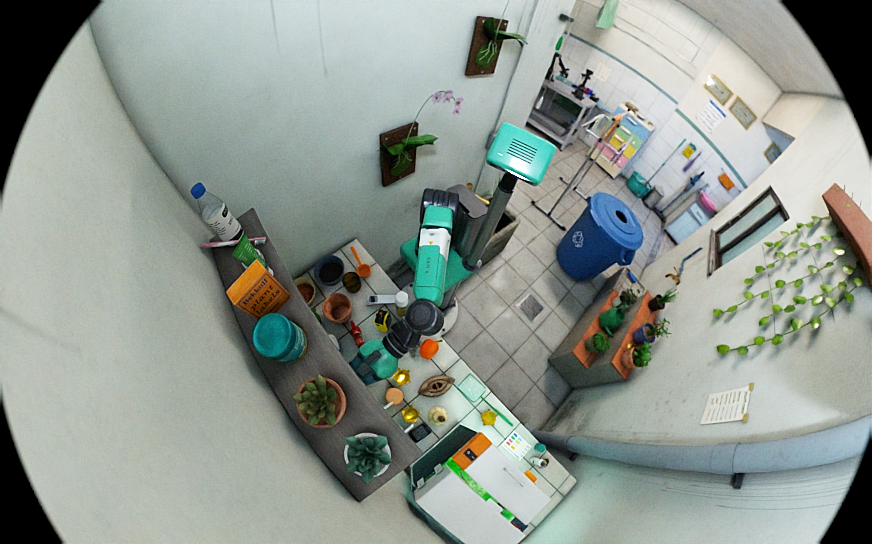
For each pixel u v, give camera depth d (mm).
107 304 106
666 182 2712
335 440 415
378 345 529
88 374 57
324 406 359
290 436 365
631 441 857
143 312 168
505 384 1832
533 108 3189
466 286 2099
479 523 520
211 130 383
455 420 985
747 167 1405
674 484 471
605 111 2608
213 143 414
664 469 566
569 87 2613
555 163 3003
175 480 96
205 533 82
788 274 400
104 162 106
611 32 1727
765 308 506
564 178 2895
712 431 483
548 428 1648
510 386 1830
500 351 1926
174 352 202
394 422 446
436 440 944
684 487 423
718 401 542
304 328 488
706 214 2146
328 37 397
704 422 546
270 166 618
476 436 678
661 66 1591
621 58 1952
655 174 2696
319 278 1119
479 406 1019
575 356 1595
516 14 600
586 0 1527
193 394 198
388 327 1023
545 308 2119
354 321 1090
